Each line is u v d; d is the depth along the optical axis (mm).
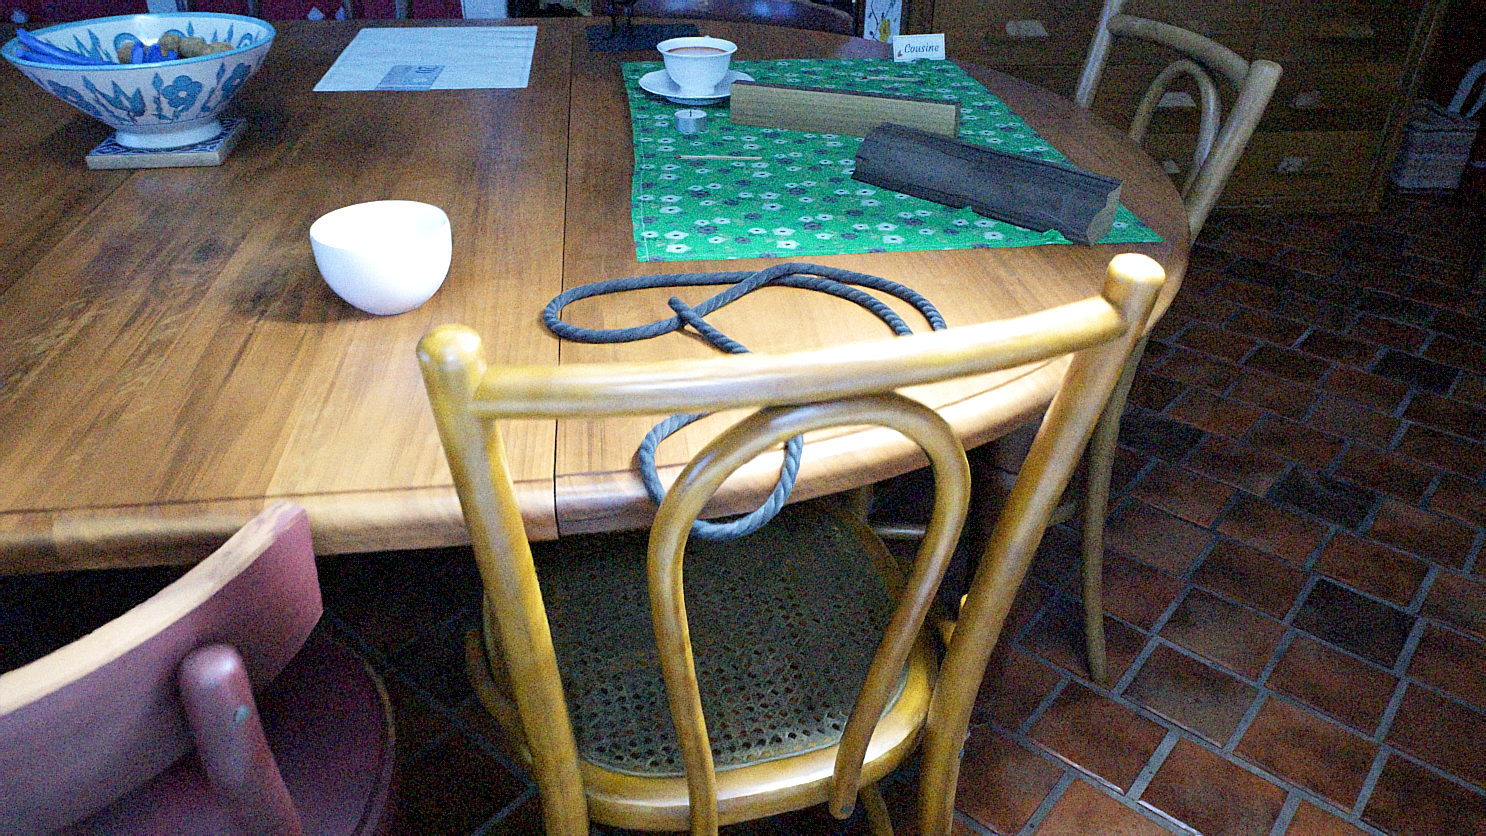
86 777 501
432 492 649
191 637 517
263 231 987
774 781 837
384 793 830
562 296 856
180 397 734
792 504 1145
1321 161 3123
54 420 706
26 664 928
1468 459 2088
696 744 733
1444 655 1625
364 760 844
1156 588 1747
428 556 1791
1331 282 2794
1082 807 1381
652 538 593
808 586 1034
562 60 1553
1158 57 2935
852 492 1351
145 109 1074
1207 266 2872
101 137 1217
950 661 827
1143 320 611
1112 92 2975
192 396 735
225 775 537
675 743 866
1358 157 3148
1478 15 3581
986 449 1198
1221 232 3079
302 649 943
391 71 1482
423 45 1615
